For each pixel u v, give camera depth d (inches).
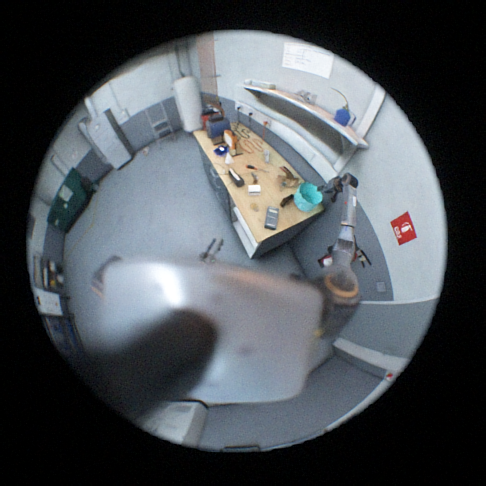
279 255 65.79
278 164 39.25
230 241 68.24
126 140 79.87
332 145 20.32
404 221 9.94
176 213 73.75
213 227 70.65
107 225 73.24
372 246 20.93
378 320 22.08
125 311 3.99
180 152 92.93
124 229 71.55
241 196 34.99
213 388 3.04
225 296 4.35
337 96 8.81
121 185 85.63
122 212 76.00
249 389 3.03
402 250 11.59
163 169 86.87
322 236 40.27
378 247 19.00
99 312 51.98
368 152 12.52
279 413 19.95
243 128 47.72
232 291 4.40
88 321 46.73
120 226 72.40
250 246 62.57
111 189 85.69
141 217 73.81
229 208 52.88
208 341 3.16
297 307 4.16
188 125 85.82
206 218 72.33
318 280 7.52
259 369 3.40
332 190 19.84
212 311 4.18
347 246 13.96
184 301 4.27
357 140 10.73
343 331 45.40
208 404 35.72
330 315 5.38
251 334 3.91
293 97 16.40
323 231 38.84
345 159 18.64
